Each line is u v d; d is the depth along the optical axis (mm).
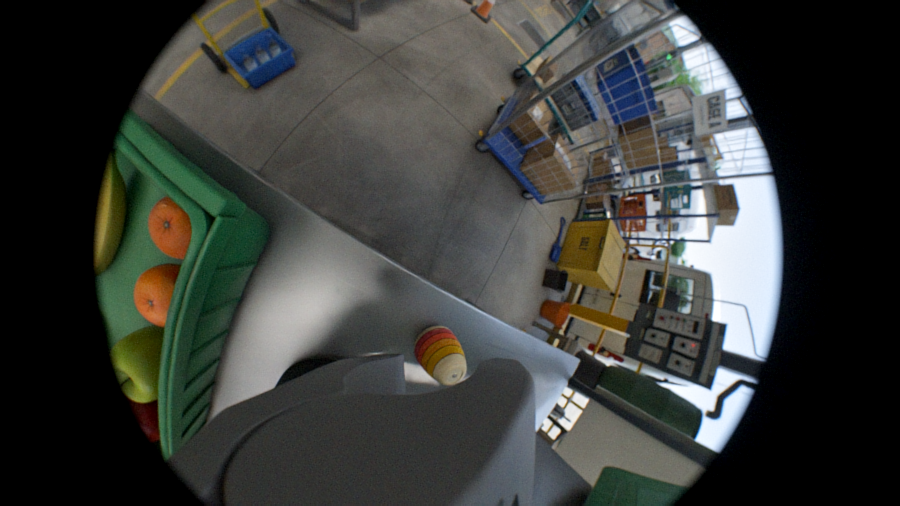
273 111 623
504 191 1346
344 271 169
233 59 388
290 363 148
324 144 784
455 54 1029
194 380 64
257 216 111
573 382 480
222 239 67
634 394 685
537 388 386
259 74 482
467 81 1104
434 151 1062
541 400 419
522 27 1353
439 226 1132
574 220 1874
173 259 78
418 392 222
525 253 1525
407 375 212
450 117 1081
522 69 1195
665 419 438
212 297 77
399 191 999
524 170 1132
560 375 448
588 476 250
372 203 942
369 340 186
